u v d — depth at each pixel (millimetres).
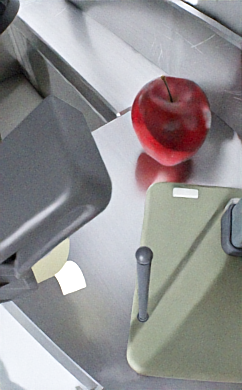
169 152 282
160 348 194
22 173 51
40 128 52
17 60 699
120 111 363
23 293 140
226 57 285
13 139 55
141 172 320
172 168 320
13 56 684
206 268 221
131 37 408
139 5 351
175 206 250
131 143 339
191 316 204
